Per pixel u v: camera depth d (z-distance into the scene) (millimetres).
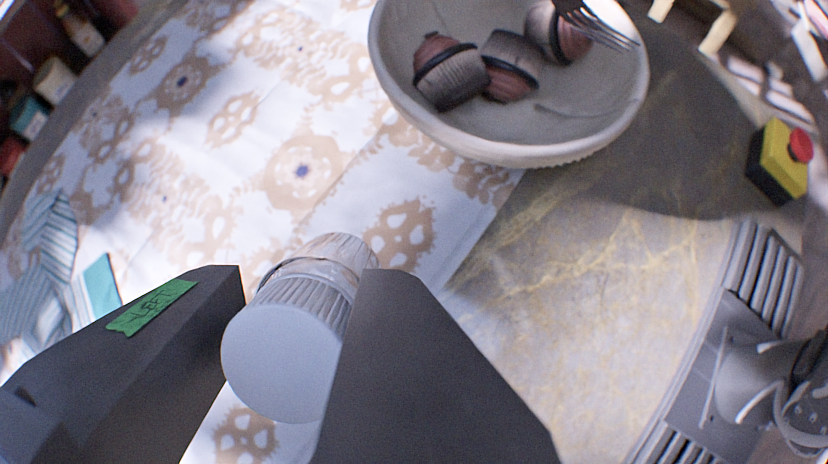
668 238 313
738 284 266
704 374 241
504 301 308
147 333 69
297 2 430
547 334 297
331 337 79
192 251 337
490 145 259
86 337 64
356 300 87
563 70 357
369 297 88
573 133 313
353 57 393
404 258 323
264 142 367
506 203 333
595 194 331
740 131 343
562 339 295
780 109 1145
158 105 397
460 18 371
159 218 350
